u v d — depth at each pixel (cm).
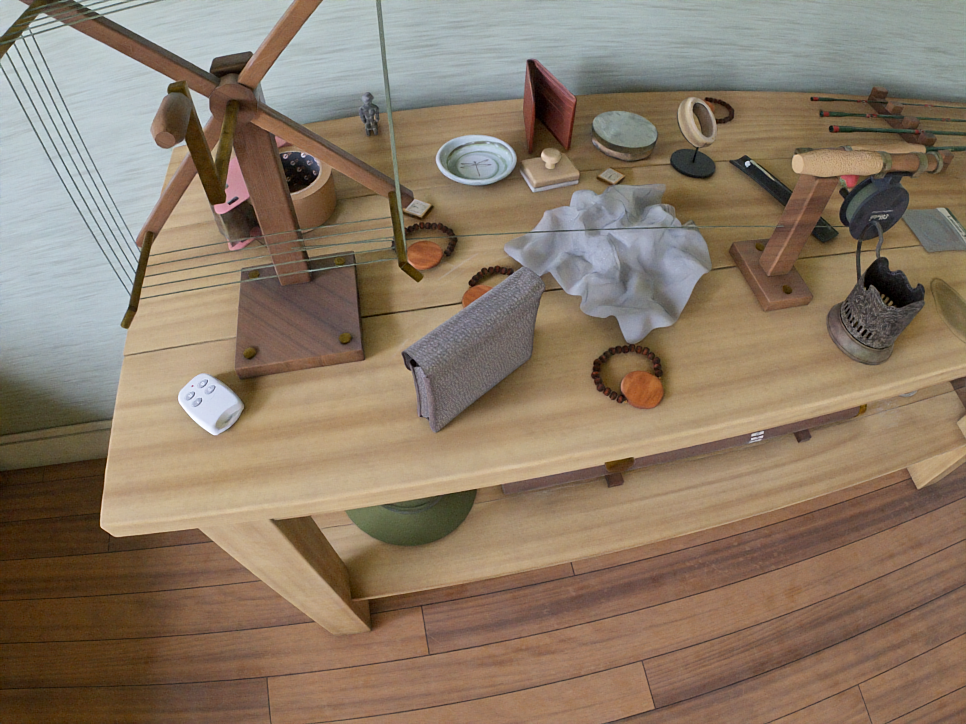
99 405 124.1
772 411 50.9
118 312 102.2
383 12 69.2
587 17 74.3
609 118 73.9
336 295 56.4
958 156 78.6
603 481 112.8
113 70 66.2
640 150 70.7
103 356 111.1
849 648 111.8
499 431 49.9
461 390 47.5
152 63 34.4
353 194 68.0
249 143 43.4
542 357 54.4
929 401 122.3
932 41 82.0
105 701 105.2
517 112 78.4
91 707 104.0
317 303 55.9
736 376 53.1
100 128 72.4
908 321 49.2
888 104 81.2
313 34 69.7
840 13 76.7
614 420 50.5
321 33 69.8
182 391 50.5
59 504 131.8
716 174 71.1
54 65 62.9
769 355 54.6
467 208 66.4
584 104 80.0
